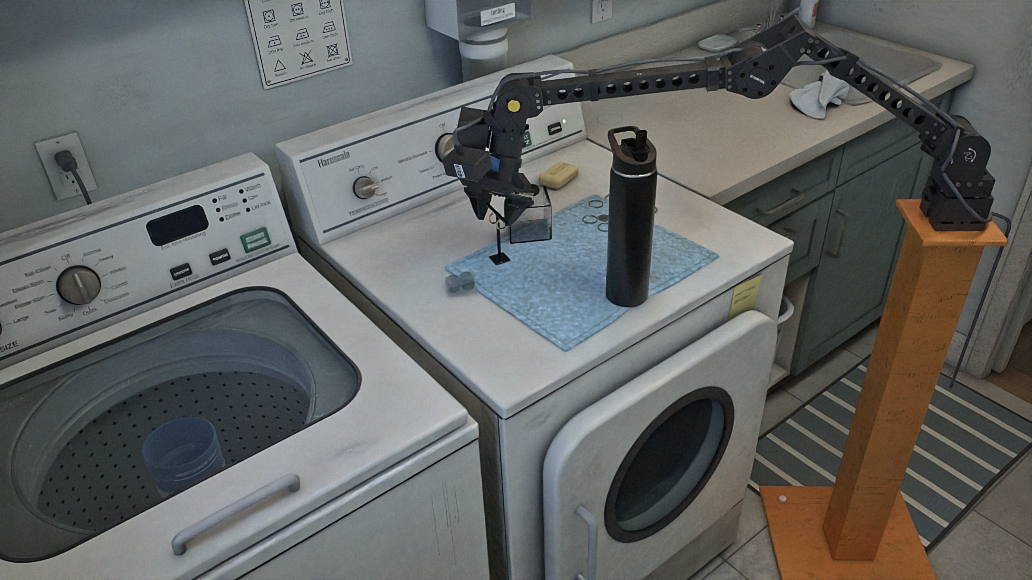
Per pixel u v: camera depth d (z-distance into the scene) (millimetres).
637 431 1415
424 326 1387
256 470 1102
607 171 1802
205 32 1542
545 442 1340
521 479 1345
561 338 1344
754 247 1547
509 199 1459
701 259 1513
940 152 1411
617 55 2219
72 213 1388
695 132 1942
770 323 1550
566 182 1753
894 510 2156
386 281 1495
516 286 1462
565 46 2117
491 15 1766
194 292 1472
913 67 2290
